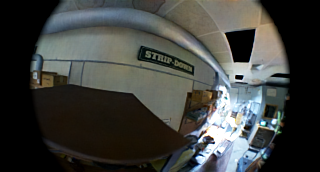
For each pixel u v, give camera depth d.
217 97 1.223
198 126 1.297
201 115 0.817
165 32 0.484
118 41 0.526
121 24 0.343
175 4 0.337
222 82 2.184
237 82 2.528
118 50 0.543
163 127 0.161
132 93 0.591
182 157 0.504
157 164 0.398
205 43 0.935
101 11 0.150
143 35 0.639
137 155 0.060
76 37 0.204
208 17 0.364
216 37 0.643
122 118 0.165
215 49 0.971
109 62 0.500
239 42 0.379
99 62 0.451
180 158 0.490
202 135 1.149
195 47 0.647
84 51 0.338
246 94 2.063
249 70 0.753
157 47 0.730
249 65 0.604
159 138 0.115
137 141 0.095
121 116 0.175
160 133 0.134
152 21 0.385
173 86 0.865
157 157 0.065
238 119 2.005
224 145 1.042
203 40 0.876
